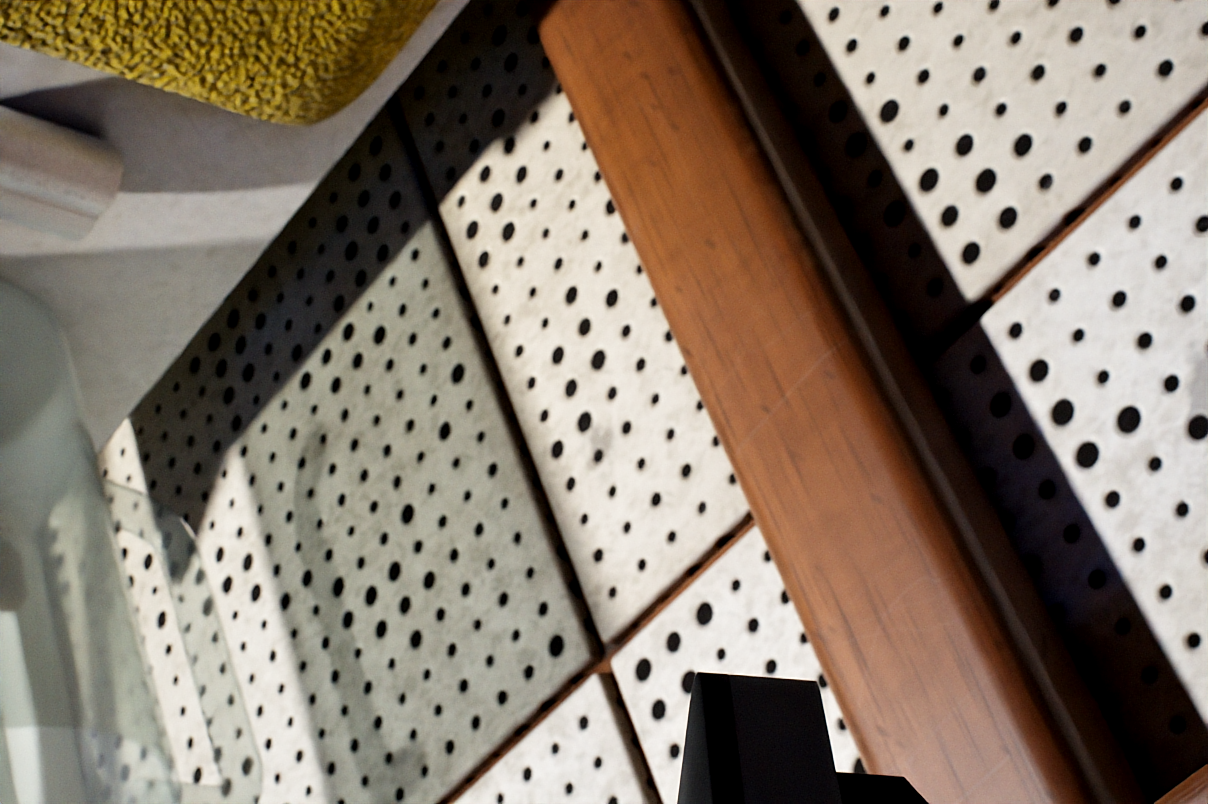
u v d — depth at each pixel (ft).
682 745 1.826
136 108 1.970
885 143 1.804
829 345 1.667
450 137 2.262
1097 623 1.551
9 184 1.902
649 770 1.870
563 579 1.986
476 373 2.143
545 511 2.038
